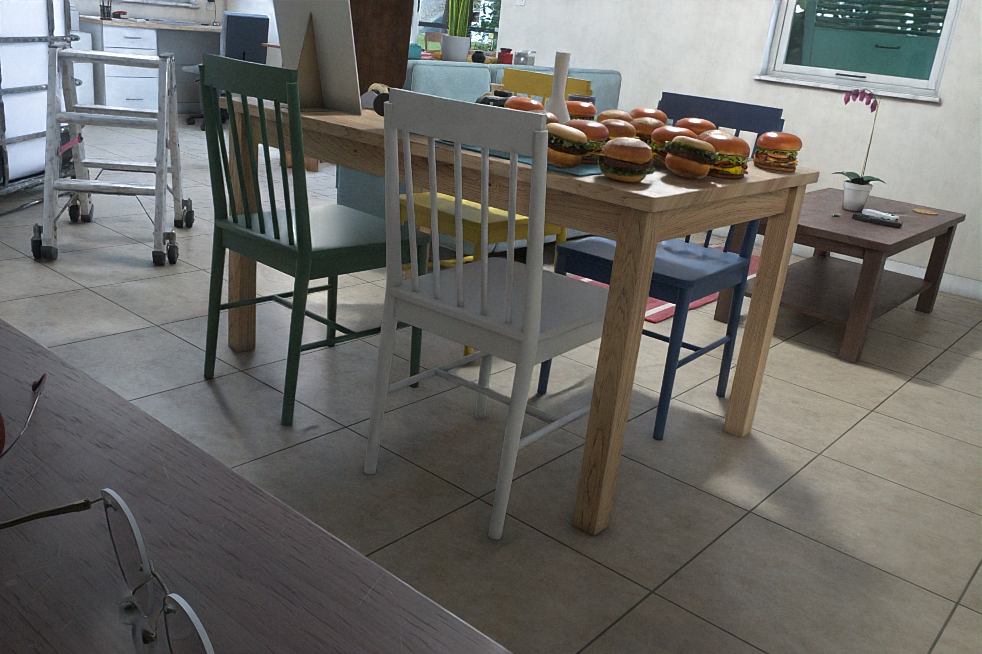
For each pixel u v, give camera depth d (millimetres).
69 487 406
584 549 1835
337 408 2354
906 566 1902
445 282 1986
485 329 1786
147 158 5453
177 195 3861
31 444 440
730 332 2625
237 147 2173
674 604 1688
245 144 2449
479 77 4057
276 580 357
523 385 1740
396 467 2083
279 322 2934
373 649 324
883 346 3368
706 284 2348
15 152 3899
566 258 2454
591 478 1859
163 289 3131
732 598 1726
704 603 1701
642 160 1718
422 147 1965
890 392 2902
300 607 343
